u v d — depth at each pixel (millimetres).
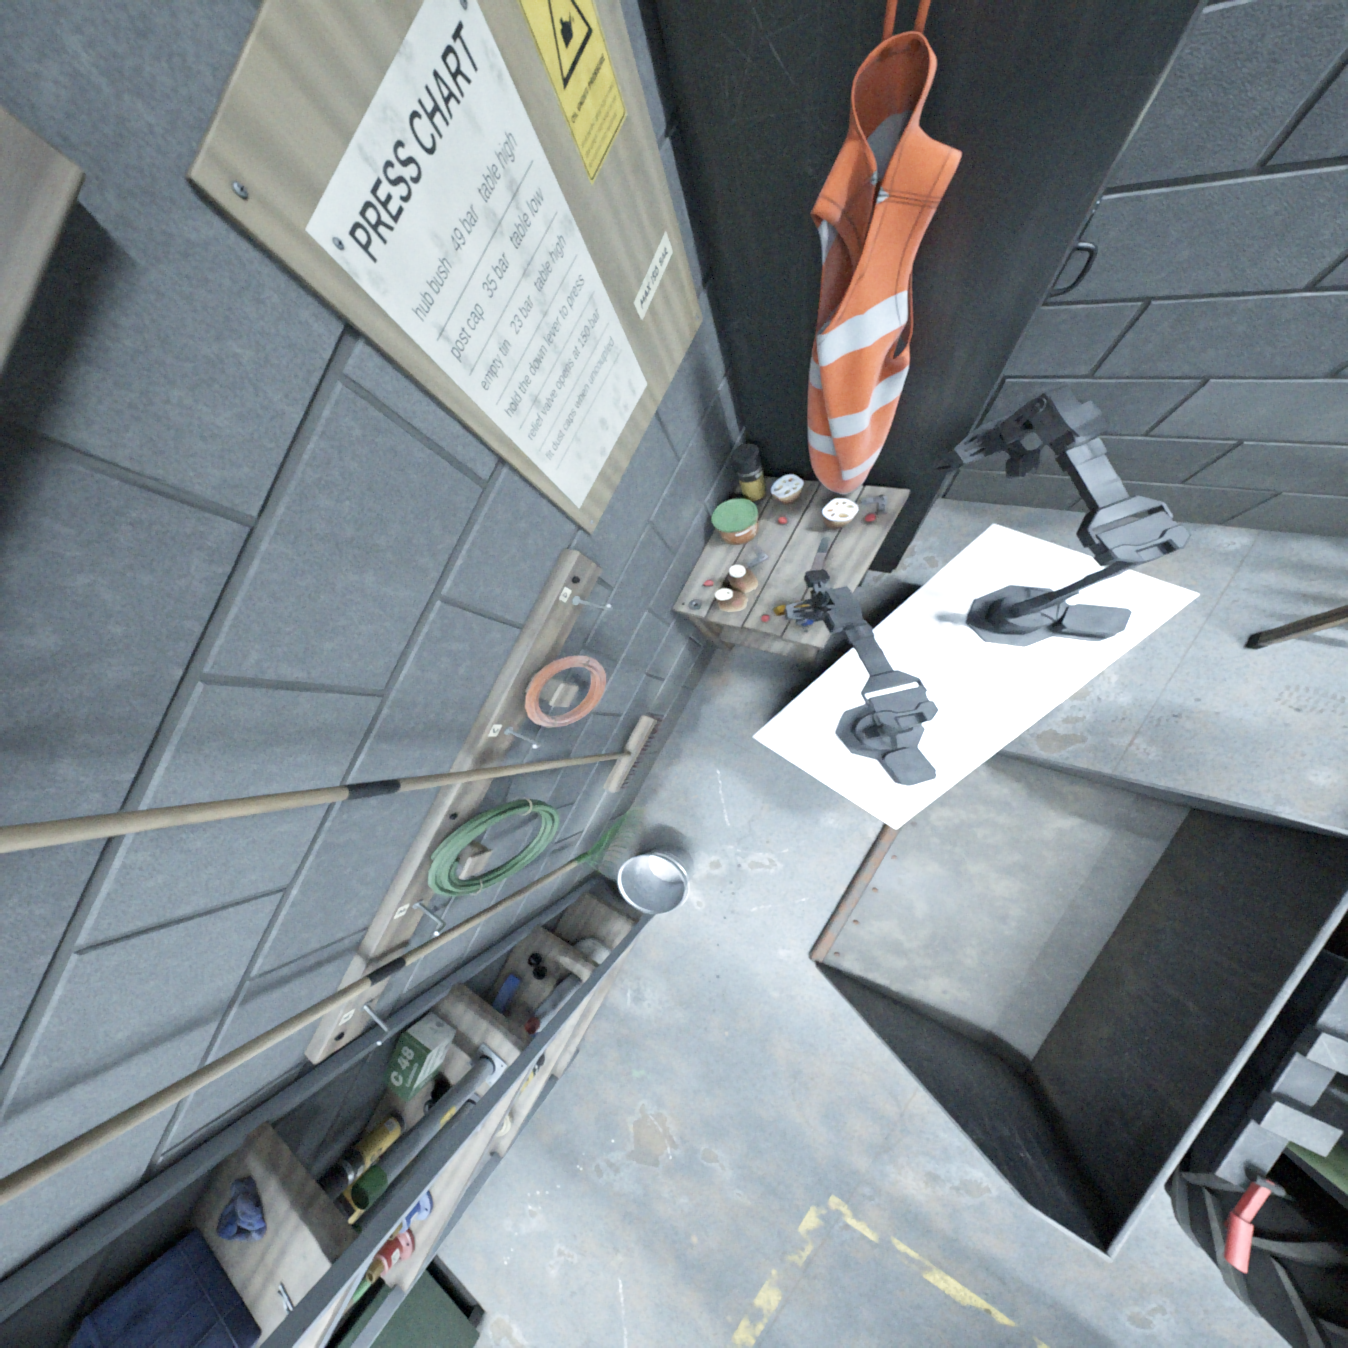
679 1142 1668
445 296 416
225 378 332
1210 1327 1140
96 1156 551
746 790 1753
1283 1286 855
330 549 447
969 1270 1323
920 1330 1345
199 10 256
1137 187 692
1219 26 534
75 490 299
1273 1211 907
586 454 669
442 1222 1050
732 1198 1578
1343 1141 890
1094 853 1317
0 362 236
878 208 478
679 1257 1615
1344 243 680
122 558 332
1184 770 1299
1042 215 512
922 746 1094
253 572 403
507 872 933
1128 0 362
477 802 825
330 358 379
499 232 429
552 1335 1743
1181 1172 1059
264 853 547
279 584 424
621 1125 1755
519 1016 1441
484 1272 1882
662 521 981
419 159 356
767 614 1140
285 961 668
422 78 336
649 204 555
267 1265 668
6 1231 500
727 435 1046
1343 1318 795
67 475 294
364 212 344
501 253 439
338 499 432
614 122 471
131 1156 595
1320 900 850
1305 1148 771
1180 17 363
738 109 501
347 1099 1031
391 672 577
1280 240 699
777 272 671
